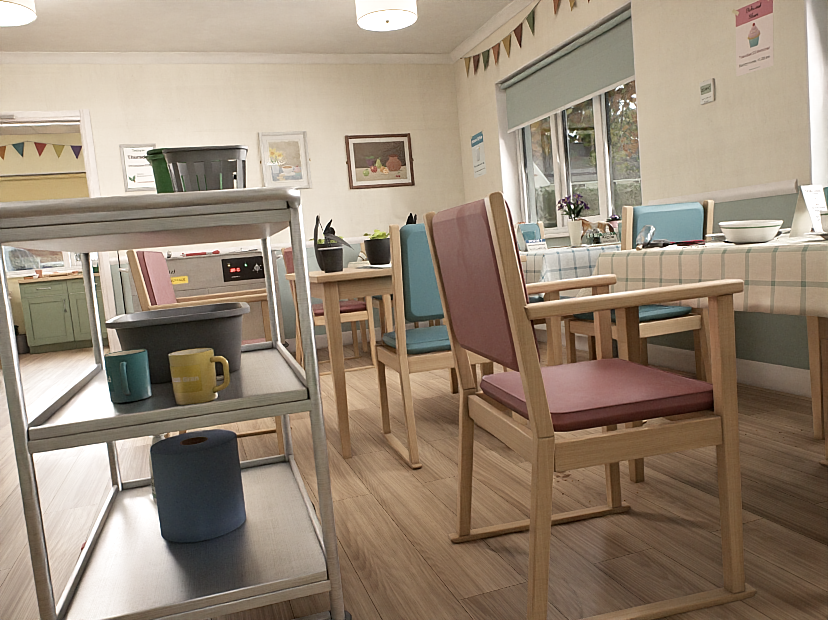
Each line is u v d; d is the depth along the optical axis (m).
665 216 2.763
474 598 1.533
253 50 5.501
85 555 1.389
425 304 2.474
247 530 1.489
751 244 1.678
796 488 1.983
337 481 2.411
